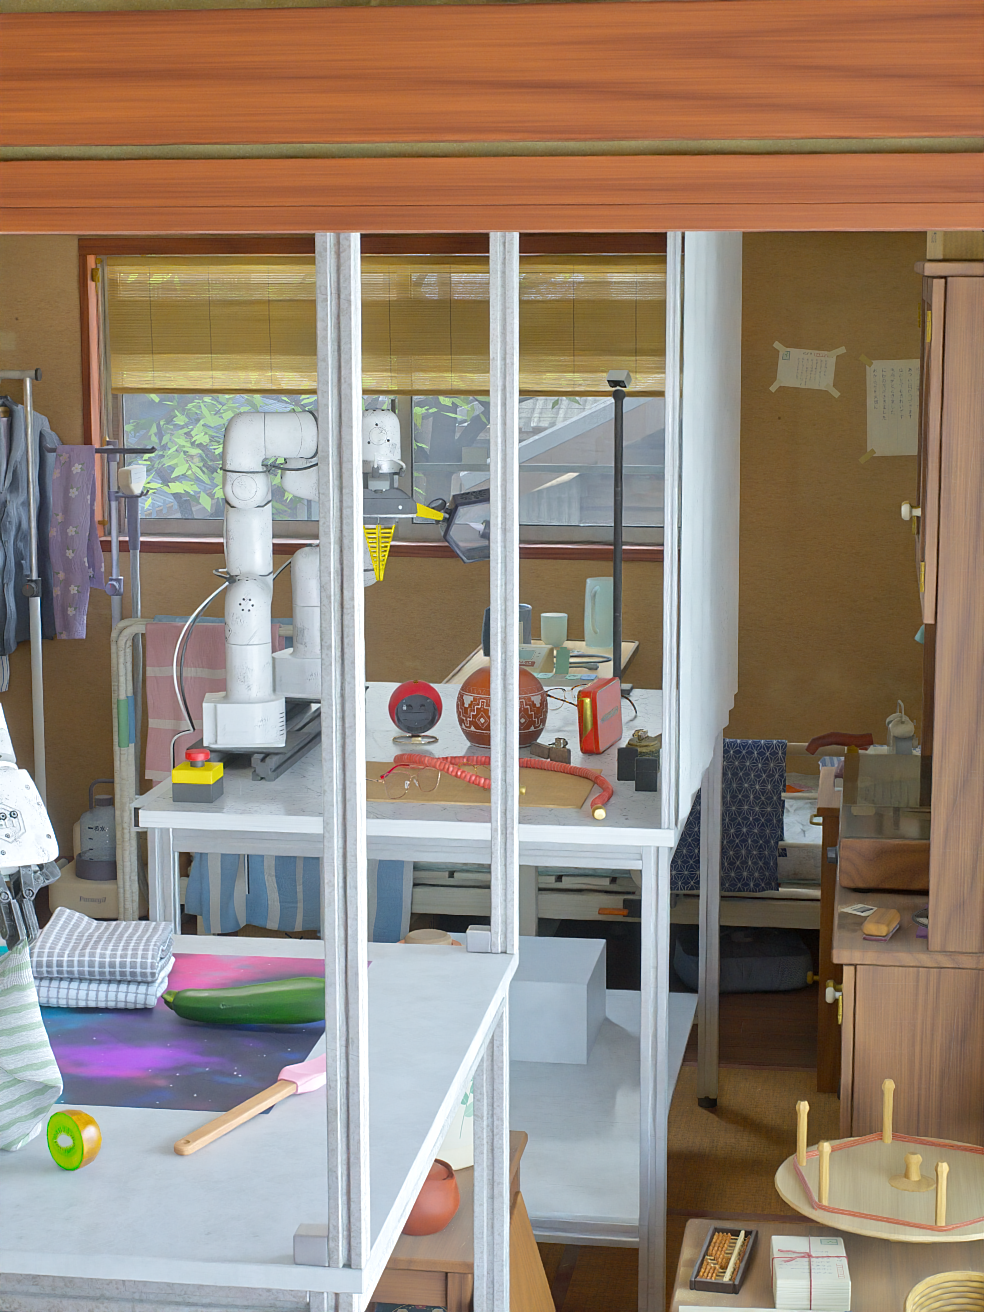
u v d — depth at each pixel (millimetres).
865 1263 3421
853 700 6523
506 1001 2935
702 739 4185
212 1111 2391
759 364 6421
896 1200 3438
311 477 4282
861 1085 3763
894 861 4018
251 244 6562
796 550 6483
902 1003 3732
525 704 4362
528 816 3862
